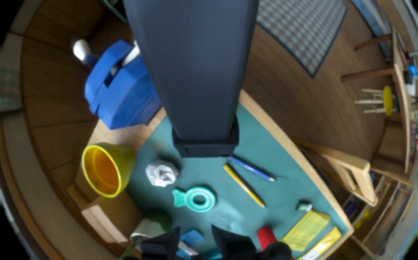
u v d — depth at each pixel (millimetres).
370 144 1165
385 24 611
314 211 317
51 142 277
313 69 1027
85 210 183
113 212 210
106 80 137
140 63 140
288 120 1062
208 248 316
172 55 53
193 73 63
